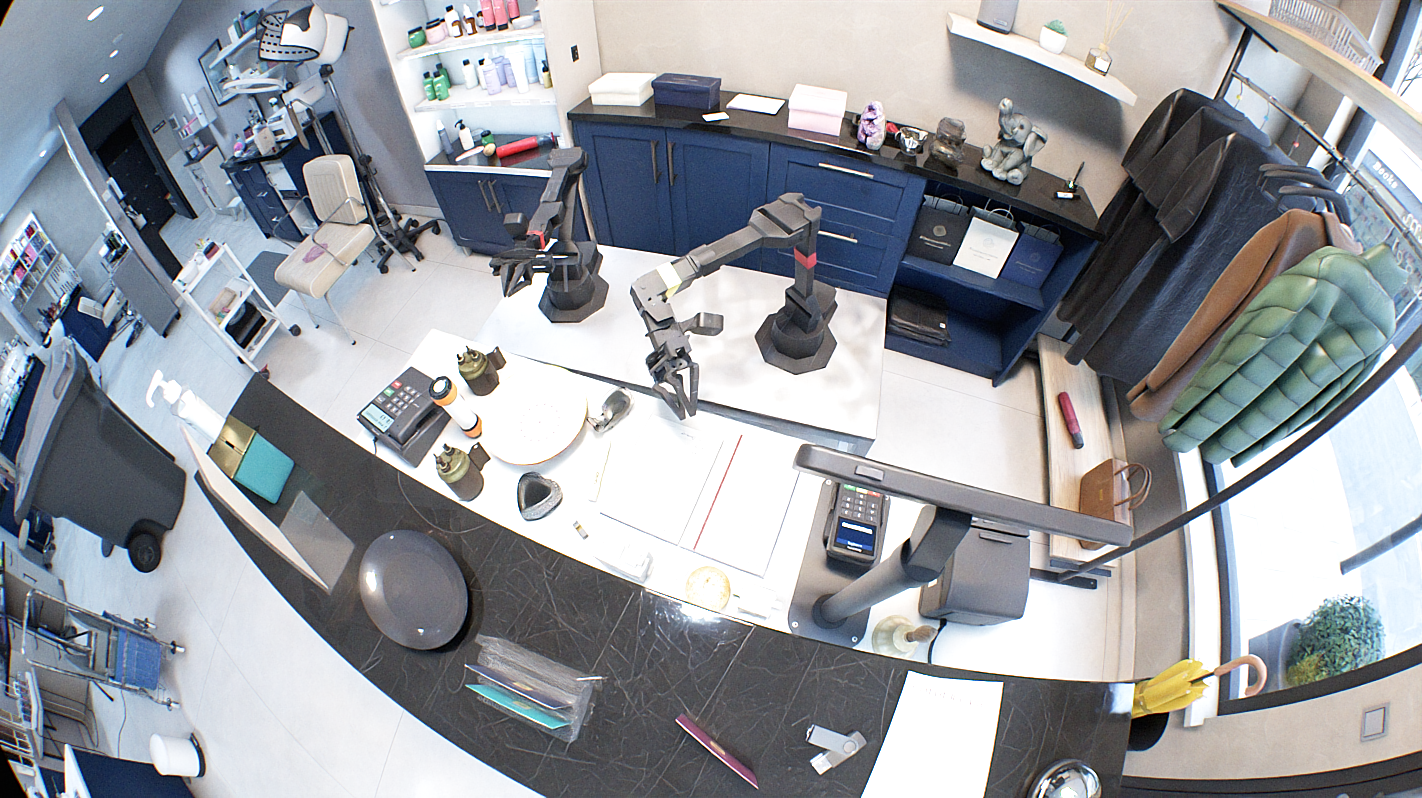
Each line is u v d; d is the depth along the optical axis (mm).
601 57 1470
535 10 1299
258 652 993
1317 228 397
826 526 719
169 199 3092
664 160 1470
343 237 1715
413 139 2002
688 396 1099
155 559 985
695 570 695
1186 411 756
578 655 363
